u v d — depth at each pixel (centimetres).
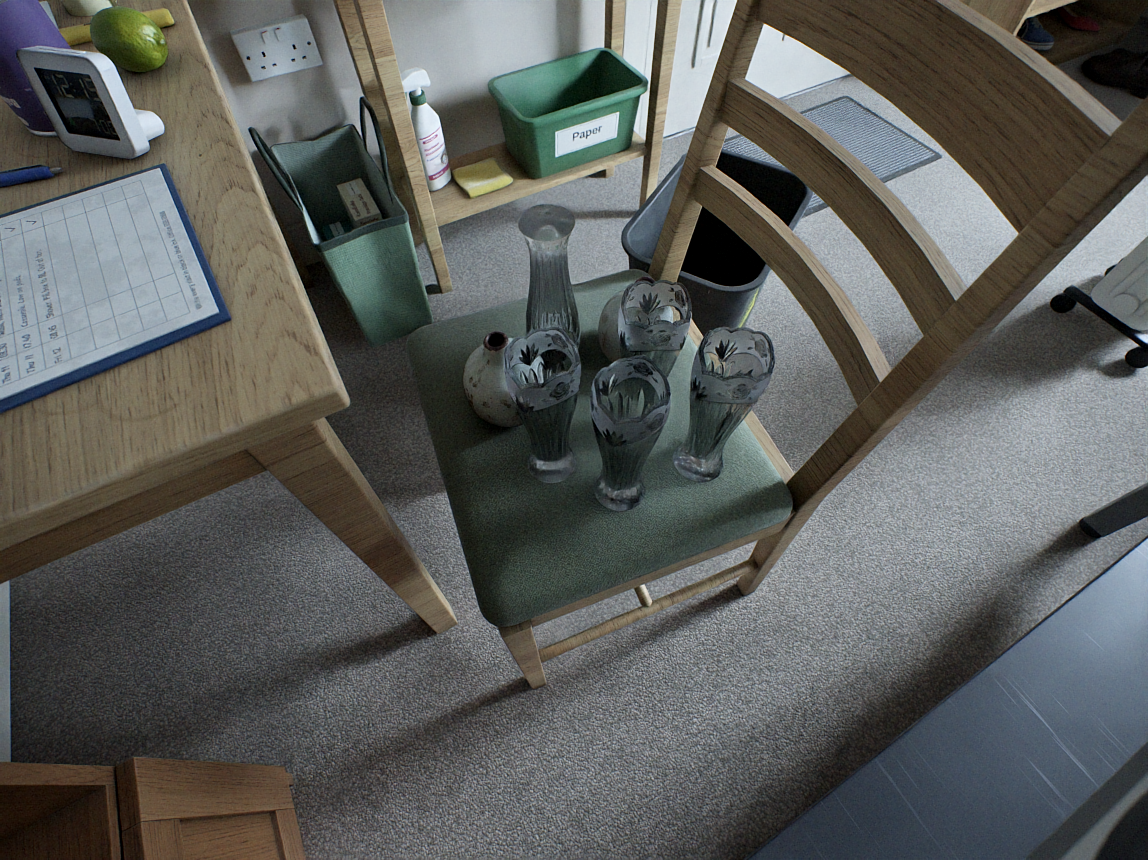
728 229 124.0
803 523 72.3
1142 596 79.6
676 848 83.7
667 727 92.2
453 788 88.1
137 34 56.7
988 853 64.4
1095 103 34.8
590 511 62.5
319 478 50.0
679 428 68.2
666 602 85.4
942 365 45.8
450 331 77.2
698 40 159.5
